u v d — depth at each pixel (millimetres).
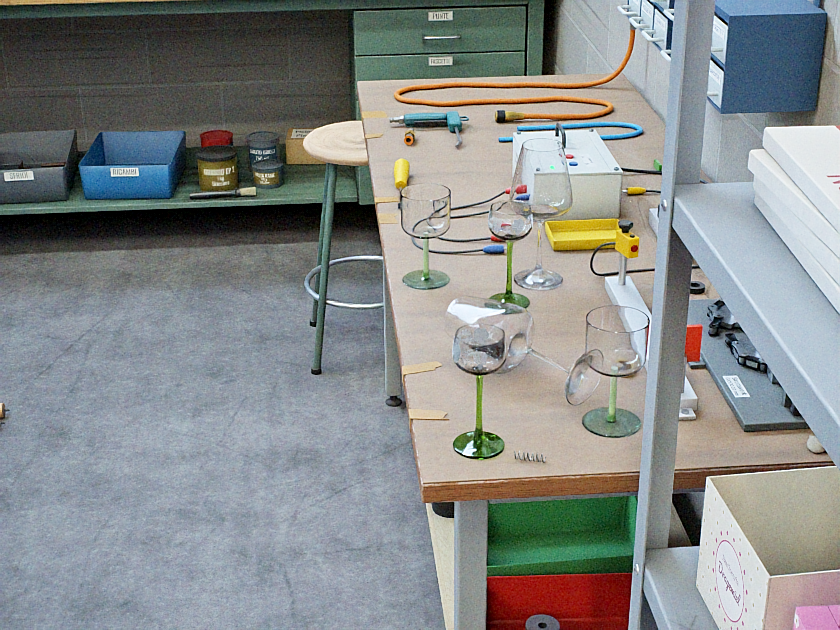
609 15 3494
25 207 4357
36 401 3568
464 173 2638
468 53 4201
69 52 4759
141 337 3905
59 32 4726
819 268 1009
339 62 4858
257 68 4841
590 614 2439
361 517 3068
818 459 1679
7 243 4554
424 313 2068
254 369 3721
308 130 4766
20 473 3248
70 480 3218
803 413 895
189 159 4770
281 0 4079
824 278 999
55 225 4698
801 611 1094
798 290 1011
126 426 3446
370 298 4133
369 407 3524
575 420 1771
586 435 1736
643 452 1337
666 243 1214
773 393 1807
